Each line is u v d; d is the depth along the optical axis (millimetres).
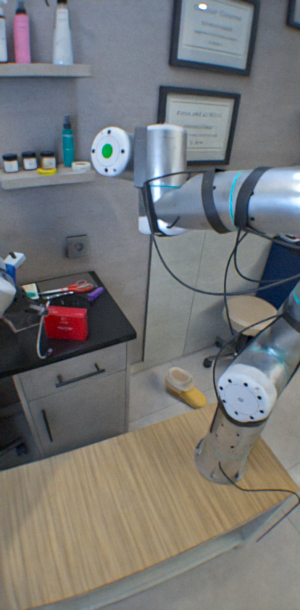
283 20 1060
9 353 914
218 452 771
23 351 924
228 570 1100
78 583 612
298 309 549
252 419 620
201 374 1935
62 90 909
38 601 571
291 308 565
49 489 781
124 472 835
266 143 1386
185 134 586
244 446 724
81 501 763
